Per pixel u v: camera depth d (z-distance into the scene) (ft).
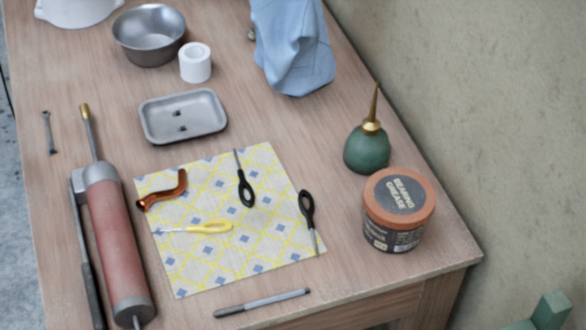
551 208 3.085
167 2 5.091
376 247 3.705
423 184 3.640
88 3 4.817
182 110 4.360
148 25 4.798
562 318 2.945
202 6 5.063
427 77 3.939
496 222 3.576
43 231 3.757
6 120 8.199
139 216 3.836
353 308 3.720
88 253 3.672
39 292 6.702
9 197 7.451
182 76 4.549
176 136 4.217
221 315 3.424
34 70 4.598
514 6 3.001
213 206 3.878
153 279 3.578
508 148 3.315
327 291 3.551
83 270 3.501
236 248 3.701
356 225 3.821
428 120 4.052
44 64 4.637
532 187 3.194
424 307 3.988
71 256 3.657
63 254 3.664
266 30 3.868
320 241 3.739
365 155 3.951
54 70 4.599
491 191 3.556
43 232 3.753
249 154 4.130
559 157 2.947
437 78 3.830
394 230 3.529
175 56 4.700
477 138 3.571
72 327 3.388
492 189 3.542
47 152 4.112
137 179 3.993
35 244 3.701
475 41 3.373
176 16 4.699
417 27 3.910
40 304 6.617
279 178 4.016
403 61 4.182
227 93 4.474
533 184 3.181
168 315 3.446
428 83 3.945
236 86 4.517
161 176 4.011
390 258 3.685
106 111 4.356
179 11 5.022
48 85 4.504
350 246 3.732
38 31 4.865
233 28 4.902
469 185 3.763
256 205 3.888
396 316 3.950
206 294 3.528
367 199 3.571
